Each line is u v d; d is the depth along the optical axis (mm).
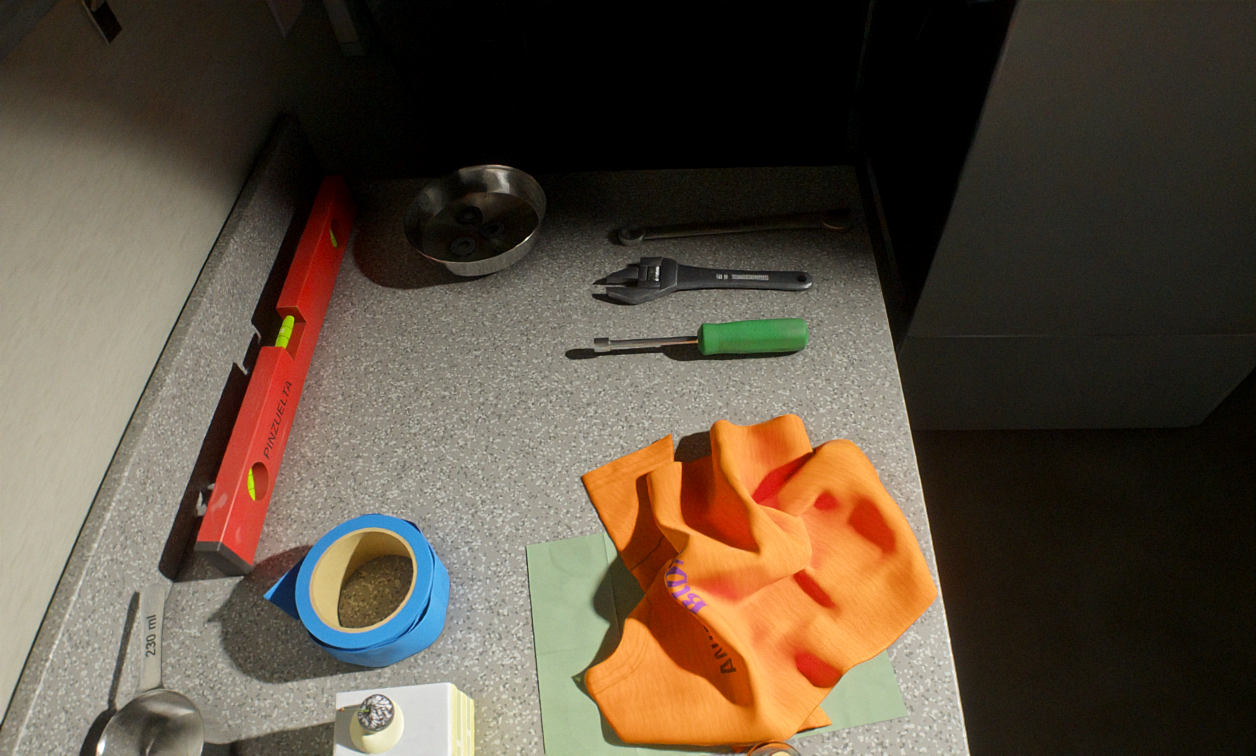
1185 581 1428
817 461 588
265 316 754
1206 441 1602
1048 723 1304
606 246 794
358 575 599
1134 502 1535
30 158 484
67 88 515
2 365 465
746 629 549
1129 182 1058
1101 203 1094
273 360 669
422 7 1270
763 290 743
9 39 191
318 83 905
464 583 590
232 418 695
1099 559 1471
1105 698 1318
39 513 493
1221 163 1017
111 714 524
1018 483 1583
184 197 655
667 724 505
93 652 511
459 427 675
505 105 1660
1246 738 1250
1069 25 870
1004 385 1489
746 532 553
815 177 834
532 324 739
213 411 666
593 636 558
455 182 825
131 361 589
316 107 902
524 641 560
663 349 710
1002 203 1106
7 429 468
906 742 499
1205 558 1451
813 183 828
